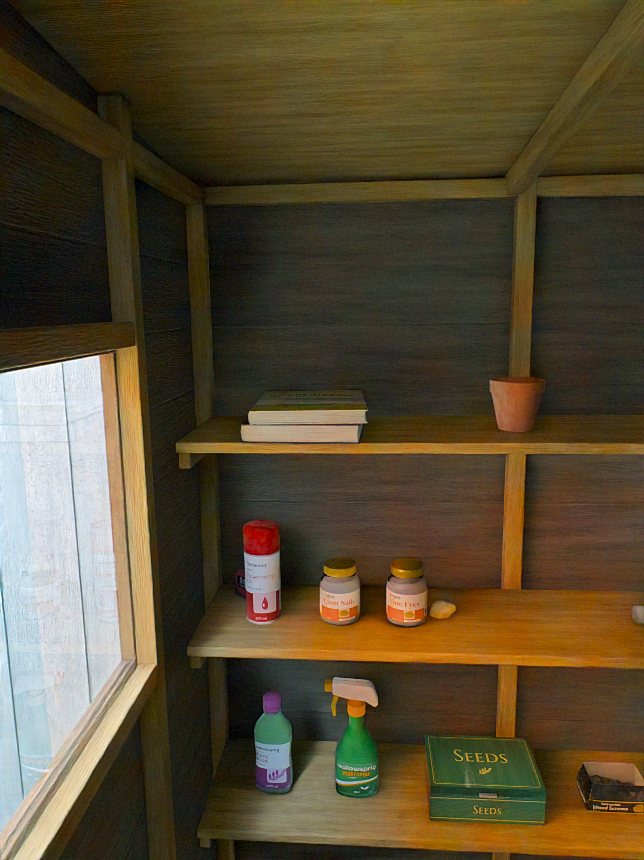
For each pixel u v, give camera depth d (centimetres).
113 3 62.0
